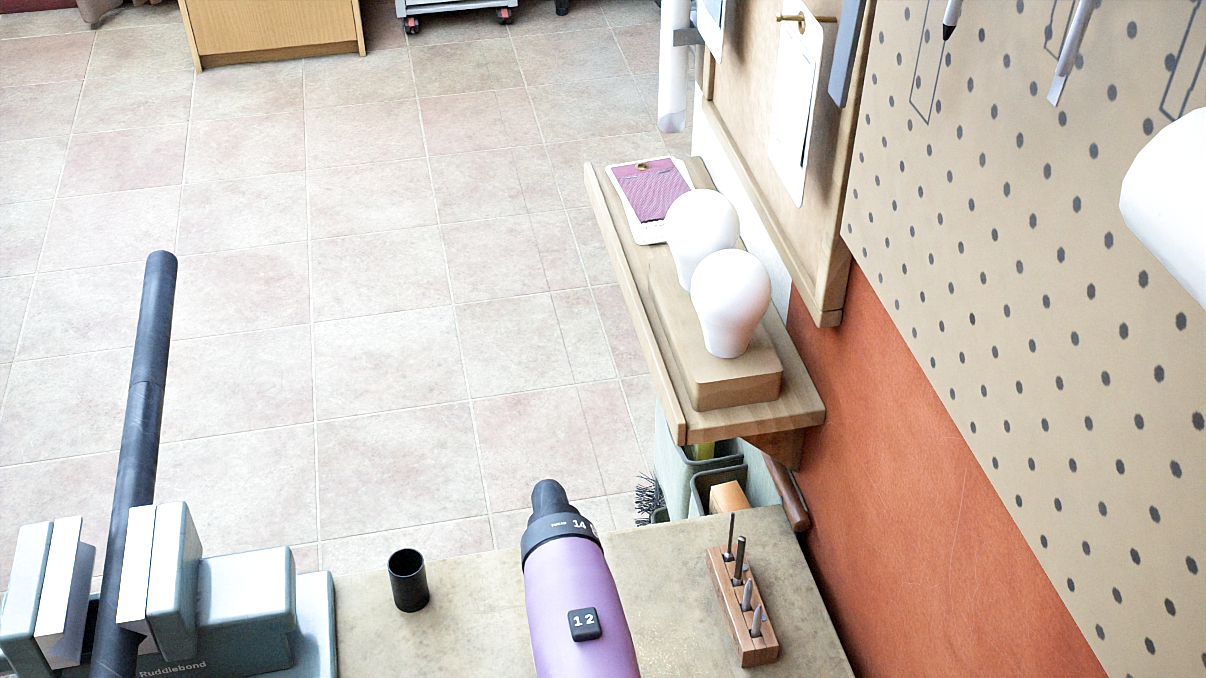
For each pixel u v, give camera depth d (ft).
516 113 10.511
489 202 9.471
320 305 8.505
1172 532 1.492
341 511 7.050
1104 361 1.589
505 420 7.618
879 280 2.317
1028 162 1.711
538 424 7.589
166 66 11.196
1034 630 2.040
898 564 2.620
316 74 11.064
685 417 2.925
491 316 8.403
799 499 3.228
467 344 8.178
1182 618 1.496
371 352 8.120
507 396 7.786
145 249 9.022
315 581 3.055
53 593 2.591
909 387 2.427
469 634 2.985
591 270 8.797
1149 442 1.514
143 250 9.013
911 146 2.091
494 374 7.947
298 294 8.601
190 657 2.657
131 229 9.219
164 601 2.565
